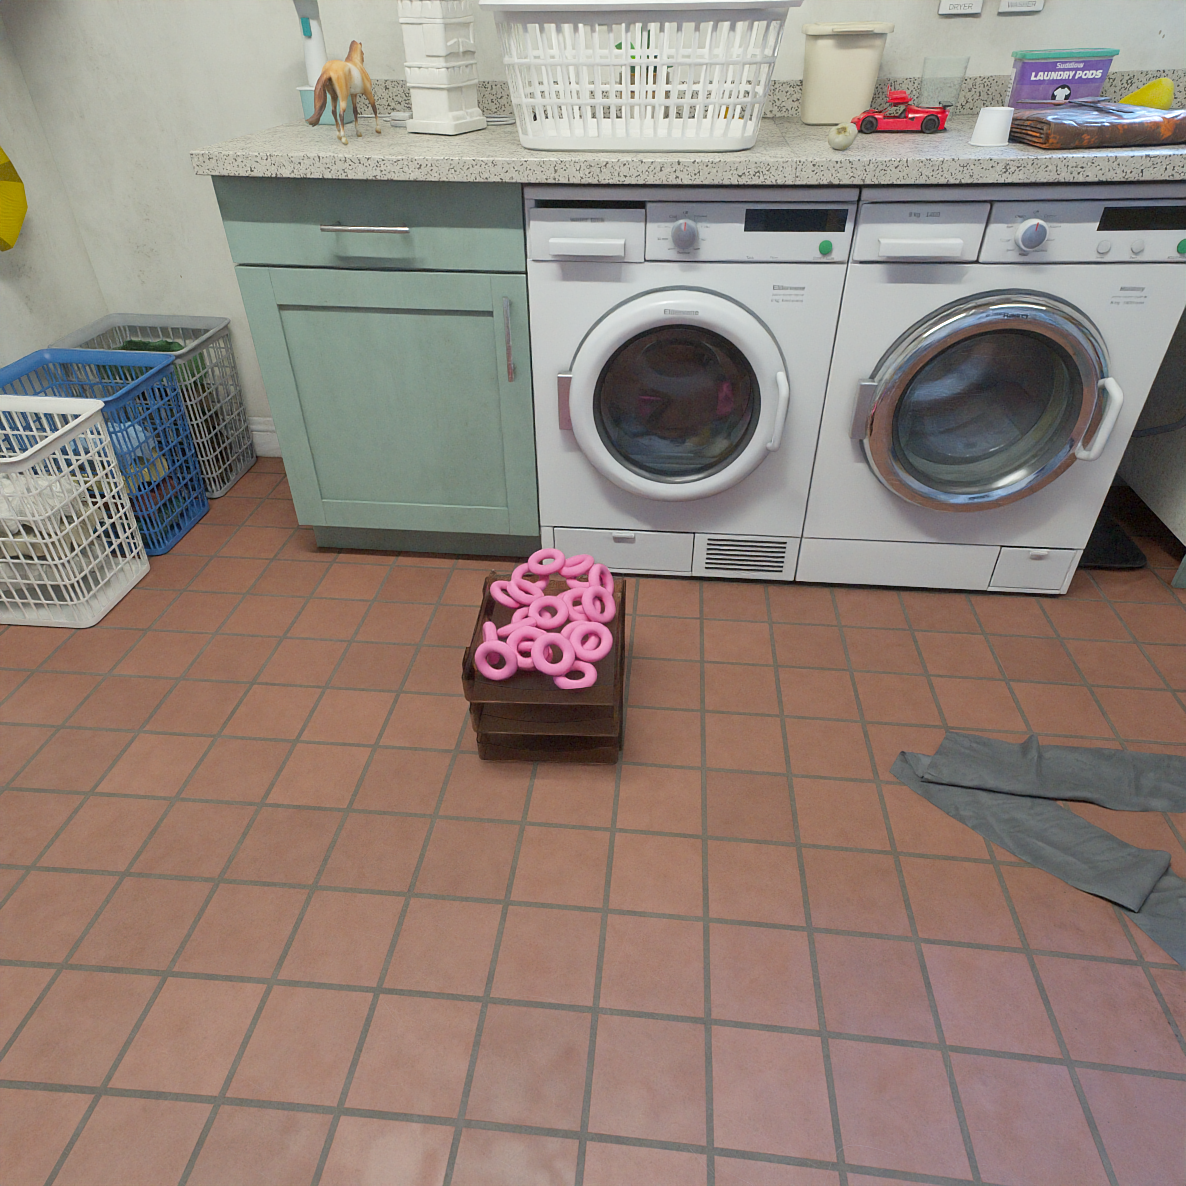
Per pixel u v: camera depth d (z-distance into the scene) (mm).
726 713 1620
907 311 1590
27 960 1219
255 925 1256
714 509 1873
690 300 1579
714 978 1181
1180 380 1974
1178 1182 990
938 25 1818
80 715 1632
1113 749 1538
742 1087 1065
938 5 1799
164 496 2076
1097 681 1693
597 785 1472
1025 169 1404
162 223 2217
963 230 1500
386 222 1597
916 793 1454
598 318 1654
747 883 1307
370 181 1559
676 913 1264
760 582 1989
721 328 1596
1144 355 1598
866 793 1454
